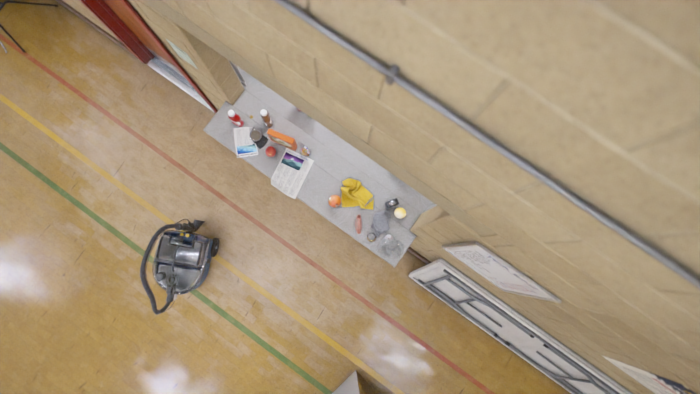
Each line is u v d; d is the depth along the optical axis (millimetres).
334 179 2847
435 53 797
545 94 699
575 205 977
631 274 1125
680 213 749
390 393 3533
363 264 3673
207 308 3626
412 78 940
